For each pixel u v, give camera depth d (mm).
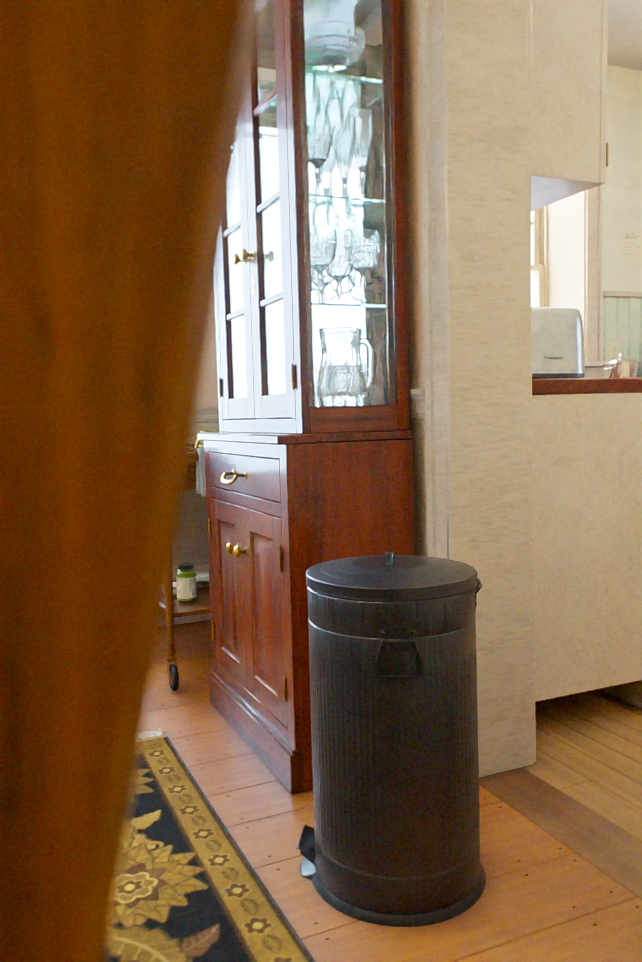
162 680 2557
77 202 106
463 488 1762
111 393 109
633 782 1785
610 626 2098
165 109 111
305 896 1395
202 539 3293
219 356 2261
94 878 112
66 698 109
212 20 113
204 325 117
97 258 108
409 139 1853
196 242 113
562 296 4185
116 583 111
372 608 1284
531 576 1860
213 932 1294
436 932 1292
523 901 1367
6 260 103
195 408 118
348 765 1325
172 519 116
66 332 107
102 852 112
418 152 1821
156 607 116
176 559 3253
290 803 1724
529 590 1852
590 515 2050
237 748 2016
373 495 1806
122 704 112
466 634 1341
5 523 105
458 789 1335
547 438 1980
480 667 1807
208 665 2696
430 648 1292
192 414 117
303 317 1725
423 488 1878
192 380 116
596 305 4059
